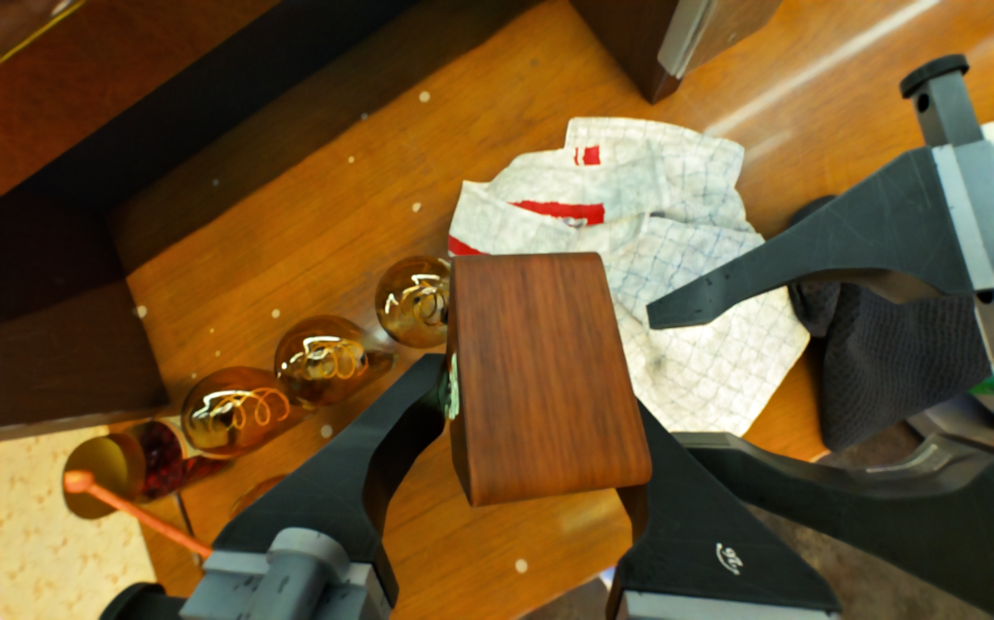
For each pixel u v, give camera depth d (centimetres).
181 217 42.6
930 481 9.6
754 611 6.9
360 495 9.4
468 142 38.0
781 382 30.4
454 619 31.9
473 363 8.9
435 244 37.0
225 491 37.0
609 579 67.2
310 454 36.1
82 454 28.0
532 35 38.6
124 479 27.2
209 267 41.0
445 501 33.4
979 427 95.9
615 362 9.4
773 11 25.4
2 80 11.0
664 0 27.2
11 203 35.7
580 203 31.4
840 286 26.2
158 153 41.3
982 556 8.6
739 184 33.1
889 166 10.1
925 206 9.6
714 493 8.9
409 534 33.5
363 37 41.6
